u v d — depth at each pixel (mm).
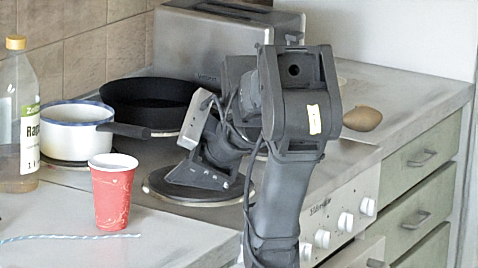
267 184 1807
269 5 3623
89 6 2896
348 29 3385
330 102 1715
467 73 3267
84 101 2687
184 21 2966
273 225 1851
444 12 3257
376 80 3241
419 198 3146
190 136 2040
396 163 2975
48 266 2167
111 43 2995
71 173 2559
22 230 2296
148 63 3143
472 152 3324
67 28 2842
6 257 2191
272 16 2958
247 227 1886
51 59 2814
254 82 1872
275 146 1746
